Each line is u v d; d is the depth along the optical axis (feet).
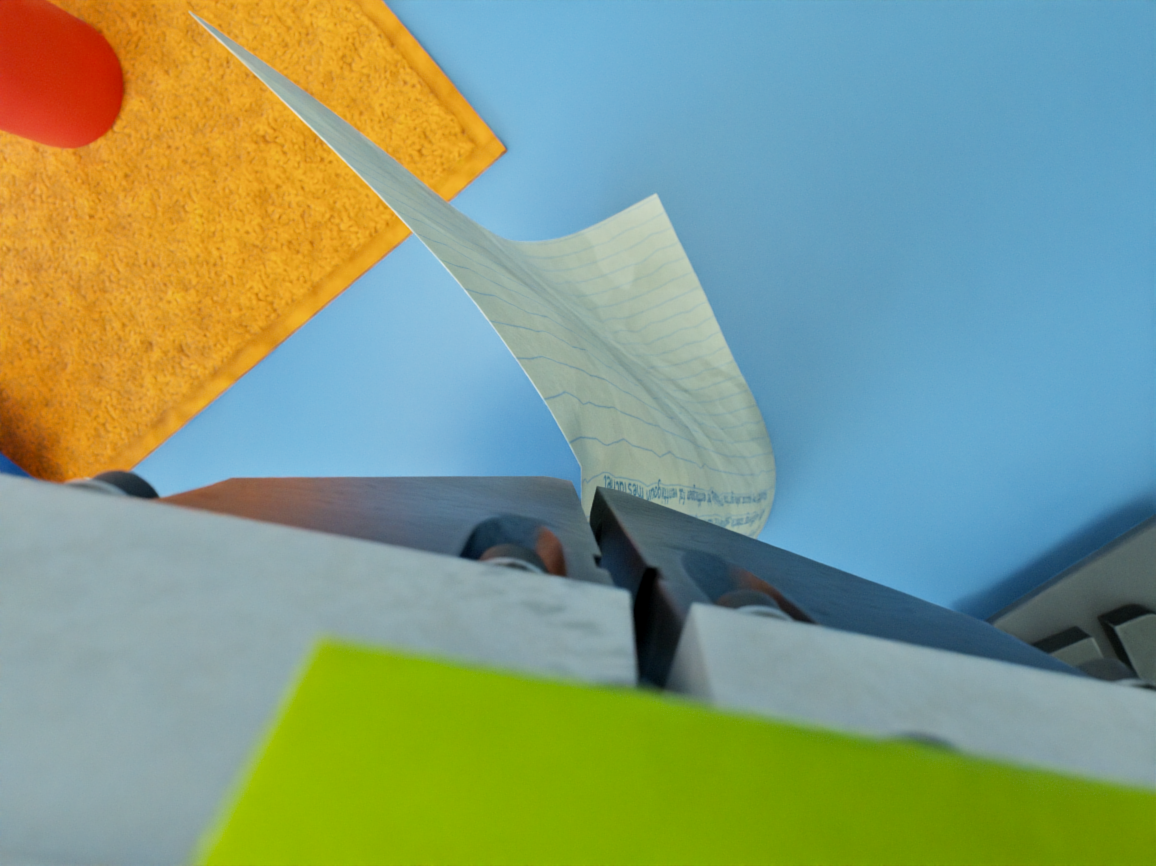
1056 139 0.923
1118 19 0.902
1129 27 0.902
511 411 1.026
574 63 0.966
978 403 0.967
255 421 1.063
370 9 0.970
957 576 0.995
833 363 0.978
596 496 0.345
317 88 0.988
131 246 1.037
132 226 1.034
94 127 0.994
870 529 0.999
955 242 0.947
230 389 1.061
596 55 0.962
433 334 1.024
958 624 0.194
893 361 0.971
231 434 1.068
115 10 1.002
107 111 0.993
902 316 0.964
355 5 0.972
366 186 0.997
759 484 0.855
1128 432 0.954
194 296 1.037
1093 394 0.953
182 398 1.056
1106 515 0.968
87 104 0.959
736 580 0.208
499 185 0.992
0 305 1.065
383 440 1.048
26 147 1.035
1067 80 0.914
